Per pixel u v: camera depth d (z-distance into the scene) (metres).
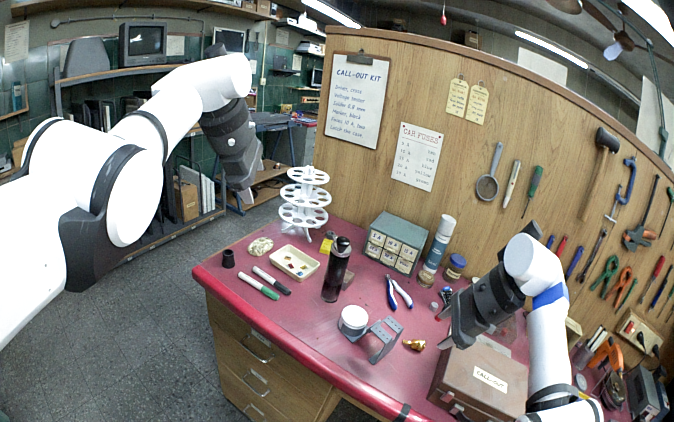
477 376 0.400
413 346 0.547
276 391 0.766
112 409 1.014
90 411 0.962
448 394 0.394
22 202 0.112
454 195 0.744
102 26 1.465
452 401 0.398
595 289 0.424
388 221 0.856
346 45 0.789
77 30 1.314
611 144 0.282
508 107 0.529
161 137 0.254
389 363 0.527
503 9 1.821
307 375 0.621
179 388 1.212
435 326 0.616
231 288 0.697
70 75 1.176
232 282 0.717
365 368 0.518
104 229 0.161
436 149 0.733
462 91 0.609
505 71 0.492
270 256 0.787
